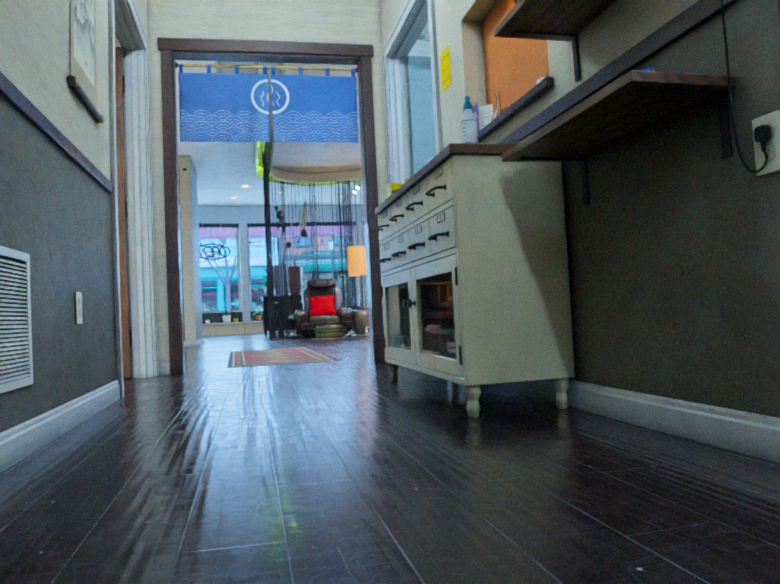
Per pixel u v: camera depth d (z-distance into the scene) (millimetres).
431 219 2149
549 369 1935
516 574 763
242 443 1671
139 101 3937
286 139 4364
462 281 1888
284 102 4365
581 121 1478
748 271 1264
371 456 1450
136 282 3885
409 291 2482
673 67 1459
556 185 1969
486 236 1911
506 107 2448
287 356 5289
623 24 1643
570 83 1931
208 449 1611
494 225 1918
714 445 1360
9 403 1543
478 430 1695
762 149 1189
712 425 1365
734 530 857
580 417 1803
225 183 11876
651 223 1572
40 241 1839
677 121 1456
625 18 1633
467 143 1901
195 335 8491
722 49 1301
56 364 1945
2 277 1525
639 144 1605
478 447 1487
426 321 2439
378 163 4427
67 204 2139
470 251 1897
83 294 2309
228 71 6504
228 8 4251
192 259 8529
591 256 1859
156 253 4079
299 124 4378
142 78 3947
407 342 2735
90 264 2431
